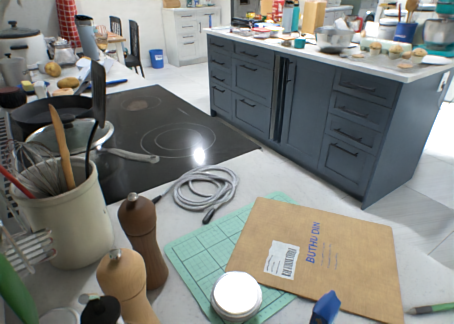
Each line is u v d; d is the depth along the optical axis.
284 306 0.453
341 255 0.525
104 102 0.434
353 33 1.878
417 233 1.804
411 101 1.652
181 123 1.016
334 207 0.643
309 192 0.688
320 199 0.666
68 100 1.127
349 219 0.604
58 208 0.440
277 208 0.632
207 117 1.056
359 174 1.915
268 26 2.449
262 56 2.304
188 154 0.840
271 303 0.454
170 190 0.700
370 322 0.431
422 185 2.210
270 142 2.567
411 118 1.758
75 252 0.493
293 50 1.982
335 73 1.807
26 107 1.047
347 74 1.743
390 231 0.576
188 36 4.881
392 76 1.505
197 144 0.889
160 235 0.579
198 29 4.970
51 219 0.446
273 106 2.424
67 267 0.507
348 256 0.523
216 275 0.498
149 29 4.919
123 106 1.154
